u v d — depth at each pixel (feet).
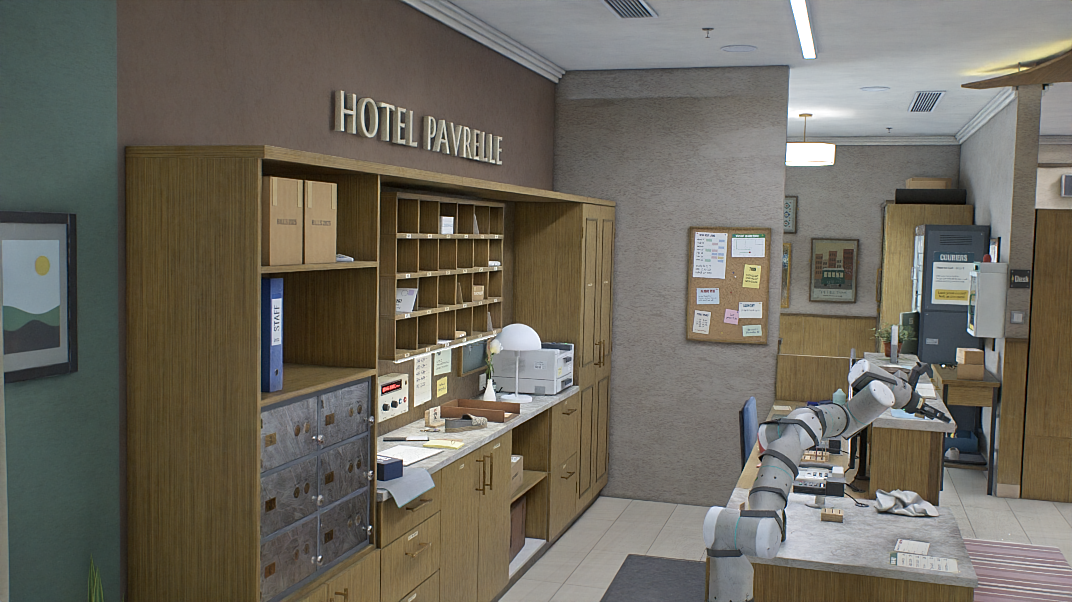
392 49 14.884
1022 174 23.482
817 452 16.139
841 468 14.553
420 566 12.897
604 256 21.911
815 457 15.769
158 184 9.414
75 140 8.895
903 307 31.253
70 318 8.804
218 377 9.351
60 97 8.706
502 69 19.544
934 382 26.668
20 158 8.315
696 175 22.232
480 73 18.410
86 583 9.255
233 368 9.299
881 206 35.550
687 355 22.526
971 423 27.252
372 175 11.433
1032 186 23.436
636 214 22.669
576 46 19.939
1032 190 23.441
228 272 9.254
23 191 8.360
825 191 36.760
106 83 9.233
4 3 8.094
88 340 9.150
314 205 10.183
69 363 8.816
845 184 36.546
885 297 31.394
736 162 21.967
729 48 19.714
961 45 18.964
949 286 27.198
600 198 22.885
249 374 9.254
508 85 19.921
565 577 17.773
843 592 10.976
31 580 8.620
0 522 7.401
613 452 23.151
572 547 19.477
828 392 21.570
